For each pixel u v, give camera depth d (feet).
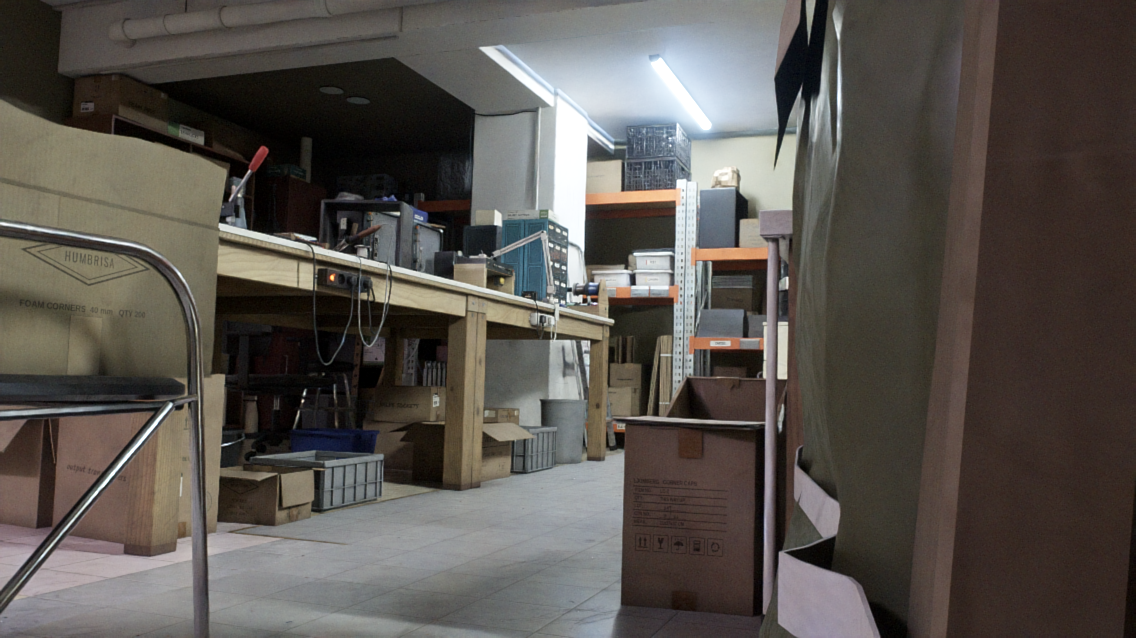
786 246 6.367
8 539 8.058
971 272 0.446
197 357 4.319
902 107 0.695
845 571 0.746
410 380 21.653
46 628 5.324
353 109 22.454
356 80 20.261
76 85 19.133
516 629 5.595
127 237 4.363
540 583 6.901
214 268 4.883
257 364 22.965
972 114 0.465
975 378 0.440
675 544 6.236
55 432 8.717
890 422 0.687
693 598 6.172
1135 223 0.424
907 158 0.679
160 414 4.220
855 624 0.655
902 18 0.700
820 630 0.709
